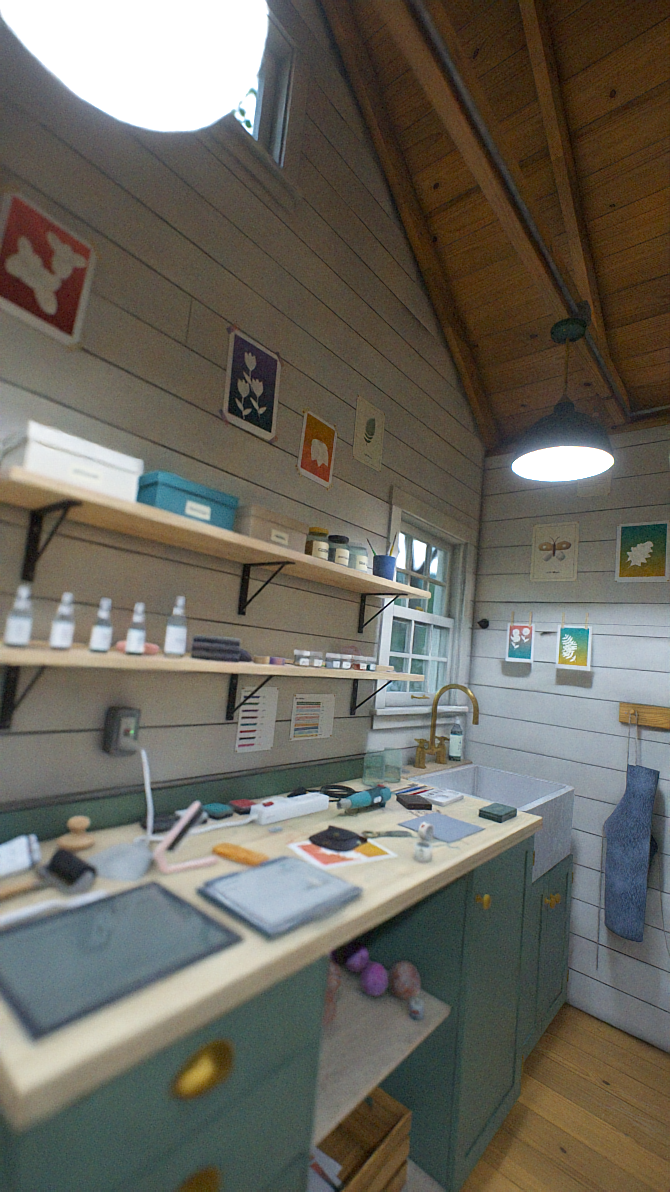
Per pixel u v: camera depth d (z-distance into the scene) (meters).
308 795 1.469
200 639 1.224
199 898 0.894
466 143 1.134
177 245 1.317
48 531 1.090
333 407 1.788
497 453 2.673
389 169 1.970
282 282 1.598
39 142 1.069
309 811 1.415
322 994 0.885
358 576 1.542
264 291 1.542
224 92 0.658
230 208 1.444
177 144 1.315
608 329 2.150
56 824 1.087
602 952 2.075
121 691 1.214
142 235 1.244
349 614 1.865
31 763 1.068
